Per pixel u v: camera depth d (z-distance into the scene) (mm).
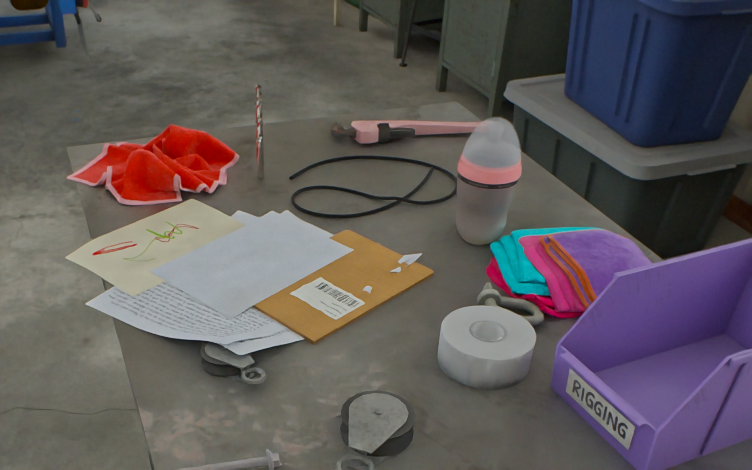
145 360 831
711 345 854
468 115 1355
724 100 2356
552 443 741
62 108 3627
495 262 976
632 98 2383
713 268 788
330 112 3623
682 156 2354
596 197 2578
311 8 4916
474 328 822
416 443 740
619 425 716
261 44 4366
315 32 4542
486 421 764
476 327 823
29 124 3482
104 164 1186
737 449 737
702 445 718
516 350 786
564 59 3371
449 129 1275
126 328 874
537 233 1006
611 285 740
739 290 831
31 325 2336
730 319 858
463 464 719
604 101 2515
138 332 869
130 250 1001
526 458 726
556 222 1069
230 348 806
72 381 2142
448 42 3648
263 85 3880
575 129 2518
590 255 931
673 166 2329
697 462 724
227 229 1043
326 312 894
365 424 719
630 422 701
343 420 727
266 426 756
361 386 802
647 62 2267
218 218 1065
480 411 775
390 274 955
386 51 4295
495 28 3265
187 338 834
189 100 3719
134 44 4343
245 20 4708
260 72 4022
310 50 4295
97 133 3414
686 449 710
